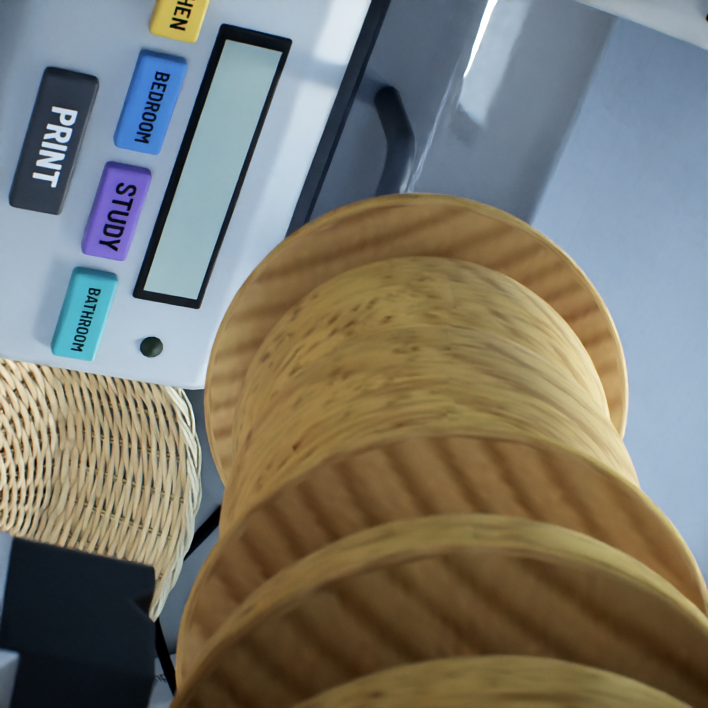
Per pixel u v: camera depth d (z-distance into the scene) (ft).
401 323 0.607
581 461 0.468
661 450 2.496
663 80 2.440
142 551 2.418
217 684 0.404
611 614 0.398
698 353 2.434
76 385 2.294
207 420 0.704
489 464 0.468
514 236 0.679
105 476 2.393
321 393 0.546
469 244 0.680
